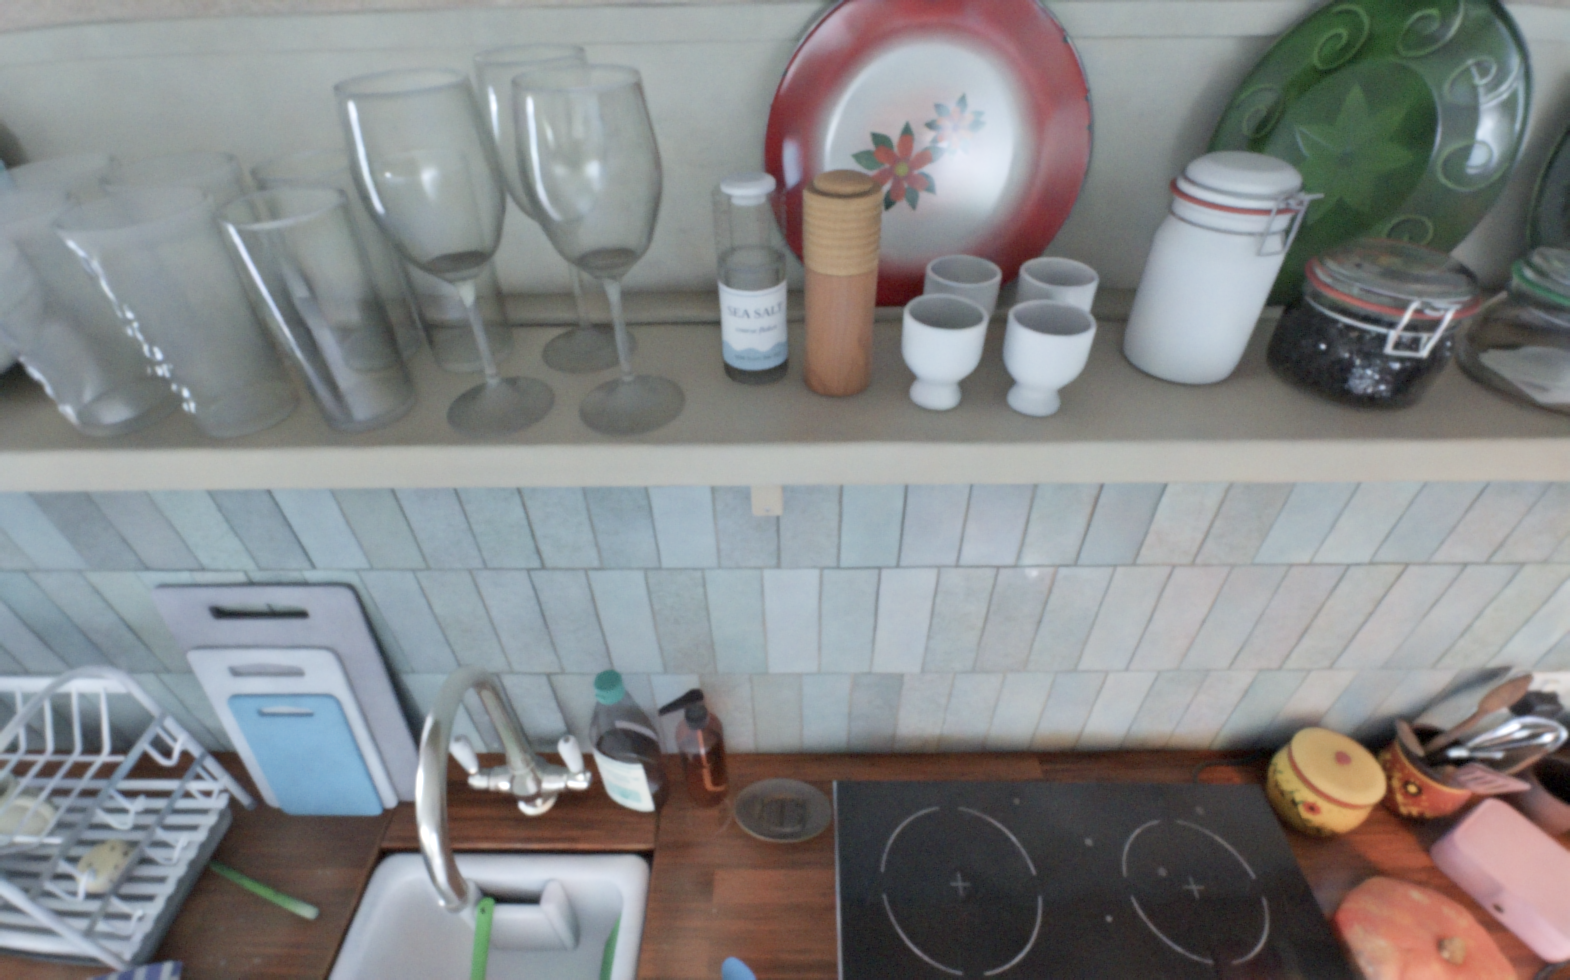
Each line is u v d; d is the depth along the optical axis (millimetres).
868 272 435
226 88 518
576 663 941
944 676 954
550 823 1001
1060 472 457
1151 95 519
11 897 689
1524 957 853
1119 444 444
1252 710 1005
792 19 484
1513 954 856
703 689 975
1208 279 444
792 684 967
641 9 480
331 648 883
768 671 950
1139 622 884
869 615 876
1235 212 418
